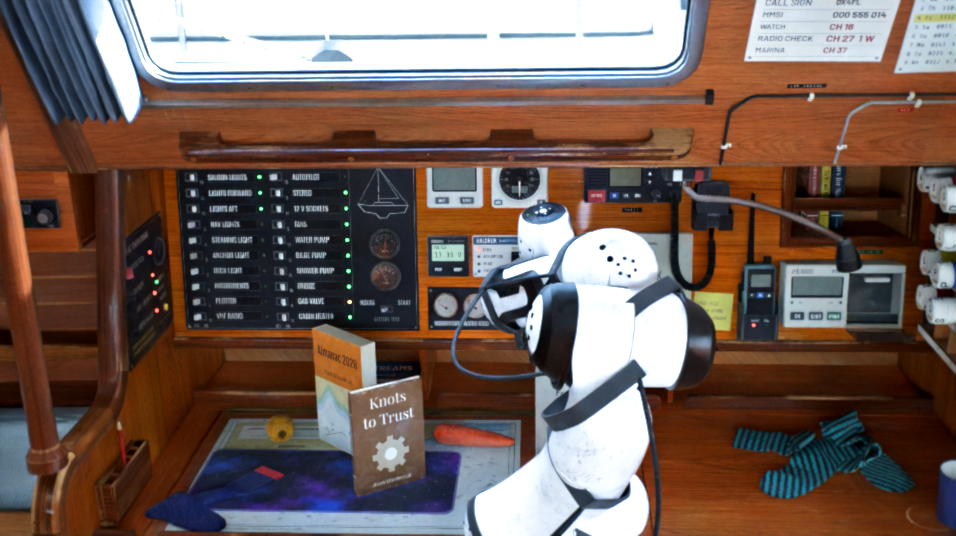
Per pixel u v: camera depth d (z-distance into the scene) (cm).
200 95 168.2
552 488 127.9
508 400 221.2
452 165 177.5
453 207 204.6
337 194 206.1
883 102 163.0
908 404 216.2
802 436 201.1
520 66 163.7
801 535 175.0
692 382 120.6
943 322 174.7
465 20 368.8
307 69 164.8
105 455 181.1
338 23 372.5
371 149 169.4
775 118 167.0
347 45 180.3
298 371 240.8
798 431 209.2
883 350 205.0
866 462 195.7
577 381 119.3
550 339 117.3
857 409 217.2
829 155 172.5
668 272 202.3
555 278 135.5
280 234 208.4
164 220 209.1
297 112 170.1
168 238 210.3
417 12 369.2
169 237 210.2
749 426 211.5
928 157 172.0
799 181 215.5
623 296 119.6
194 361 227.0
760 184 201.0
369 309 210.3
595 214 204.1
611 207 203.6
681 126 169.1
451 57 319.4
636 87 162.7
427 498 187.3
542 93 165.0
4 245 149.0
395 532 178.1
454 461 199.6
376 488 189.5
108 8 152.9
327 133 173.4
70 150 177.1
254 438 210.7
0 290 243.9
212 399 225.2
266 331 212.9
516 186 202.7
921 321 193.5
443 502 185.9
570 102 164.6
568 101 164.5
